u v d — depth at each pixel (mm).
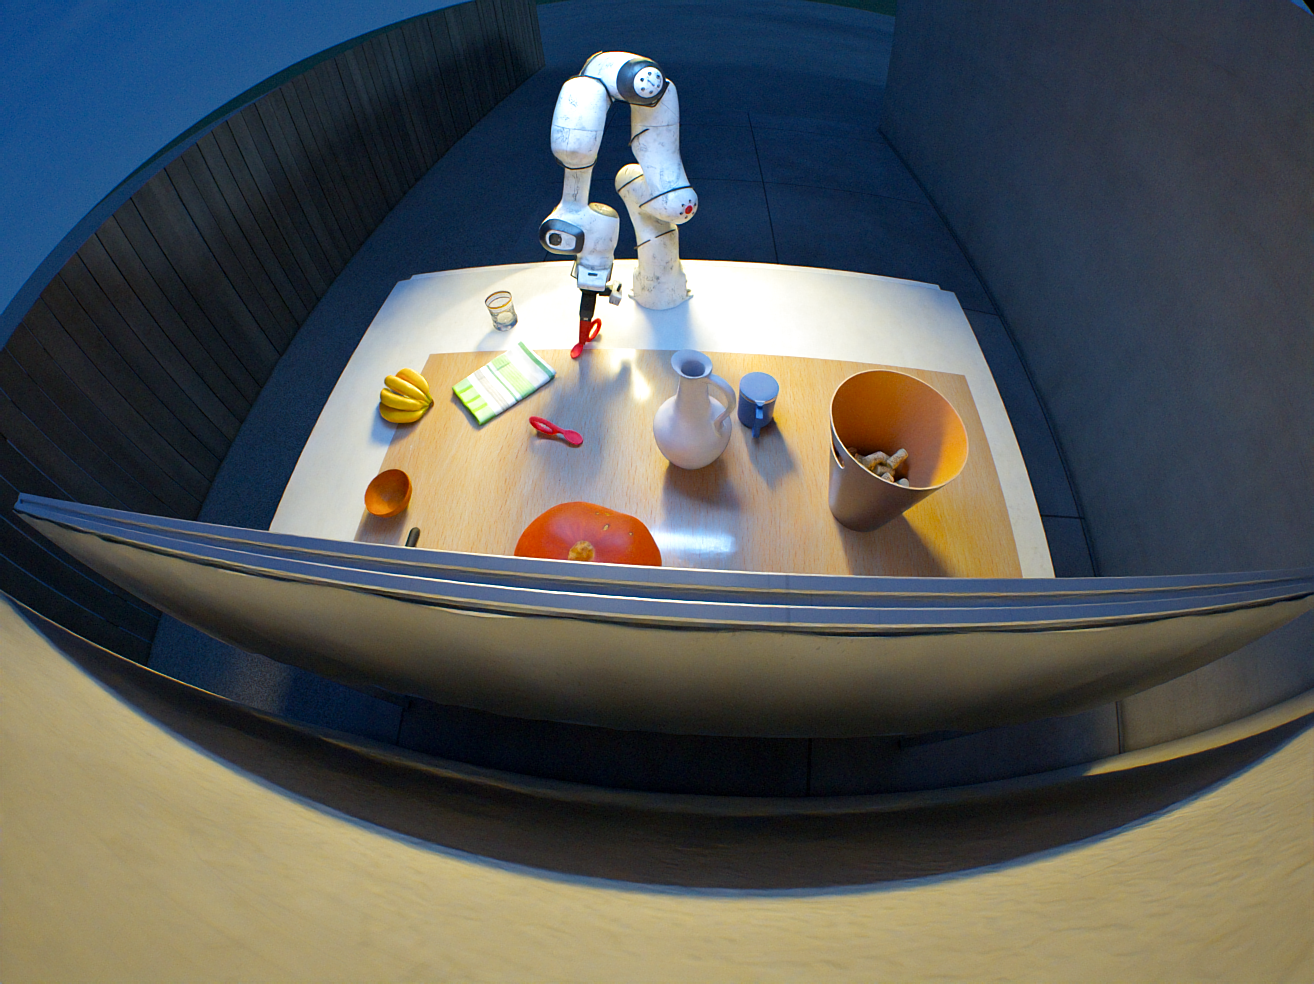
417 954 95
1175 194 988
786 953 127
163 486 2015
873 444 984
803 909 183
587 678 409
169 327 1903
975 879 189
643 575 275
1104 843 176
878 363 1229
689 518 1033
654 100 826
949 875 211
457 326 1399
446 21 3700
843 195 3439
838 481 880
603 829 458
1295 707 324
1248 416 859
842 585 264
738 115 4515
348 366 1362
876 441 977
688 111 4619
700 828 538
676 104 895
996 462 1058
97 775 100
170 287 1842
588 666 368
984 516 988
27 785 51
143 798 111
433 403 1237
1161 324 1289
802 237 3090
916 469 922
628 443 1136
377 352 1379
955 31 2267
